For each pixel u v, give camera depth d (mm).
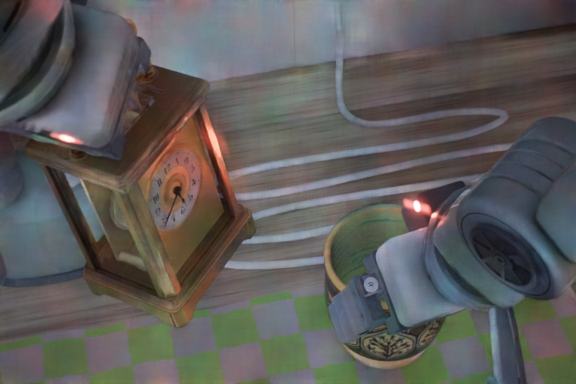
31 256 884
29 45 412
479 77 1038
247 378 851
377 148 996
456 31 1026
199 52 981
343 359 861
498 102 1038
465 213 585
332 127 1021
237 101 997
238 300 899
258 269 919
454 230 623
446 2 1000
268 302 896
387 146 997
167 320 654
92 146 477
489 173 587
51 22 420
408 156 996
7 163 855
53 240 876
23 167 897
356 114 1031
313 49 1006
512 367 659
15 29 397
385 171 981
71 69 459
